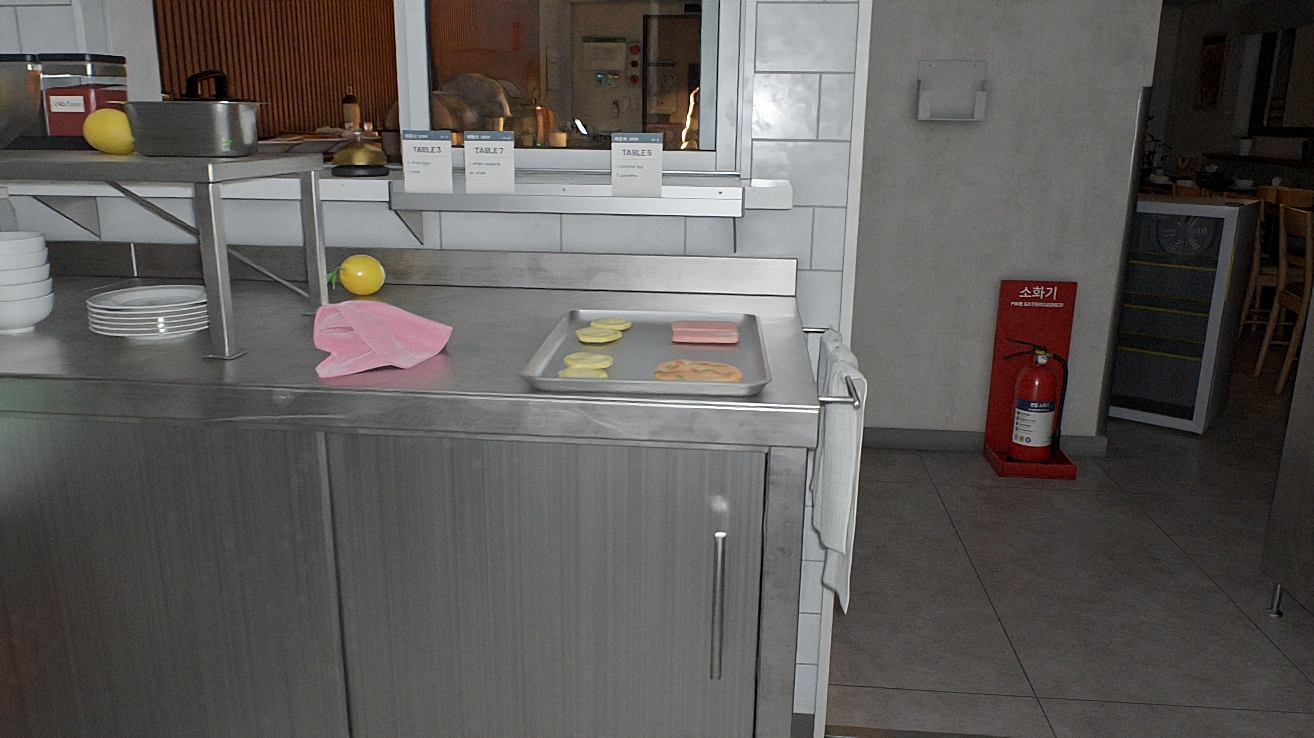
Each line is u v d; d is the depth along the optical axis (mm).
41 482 1102
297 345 1171
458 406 990
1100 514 2889
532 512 1072
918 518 2847
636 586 1082
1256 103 7665
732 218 1526
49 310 1231
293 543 1088
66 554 1123
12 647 1165
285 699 1143
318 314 1084
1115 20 3028
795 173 1499
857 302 3336
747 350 1168
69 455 1090
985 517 2859
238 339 1199
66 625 1149
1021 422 3199
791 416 956
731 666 1096
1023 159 3162
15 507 1115
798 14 1440
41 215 1644
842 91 1461
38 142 1451
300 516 1079
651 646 1100
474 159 1366
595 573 1084
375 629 1131
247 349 1149
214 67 3229
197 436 1067
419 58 1578
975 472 3225
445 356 1127
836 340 1324
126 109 1150
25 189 1455
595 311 1314
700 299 1498
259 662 1134
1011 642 2173
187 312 1178
